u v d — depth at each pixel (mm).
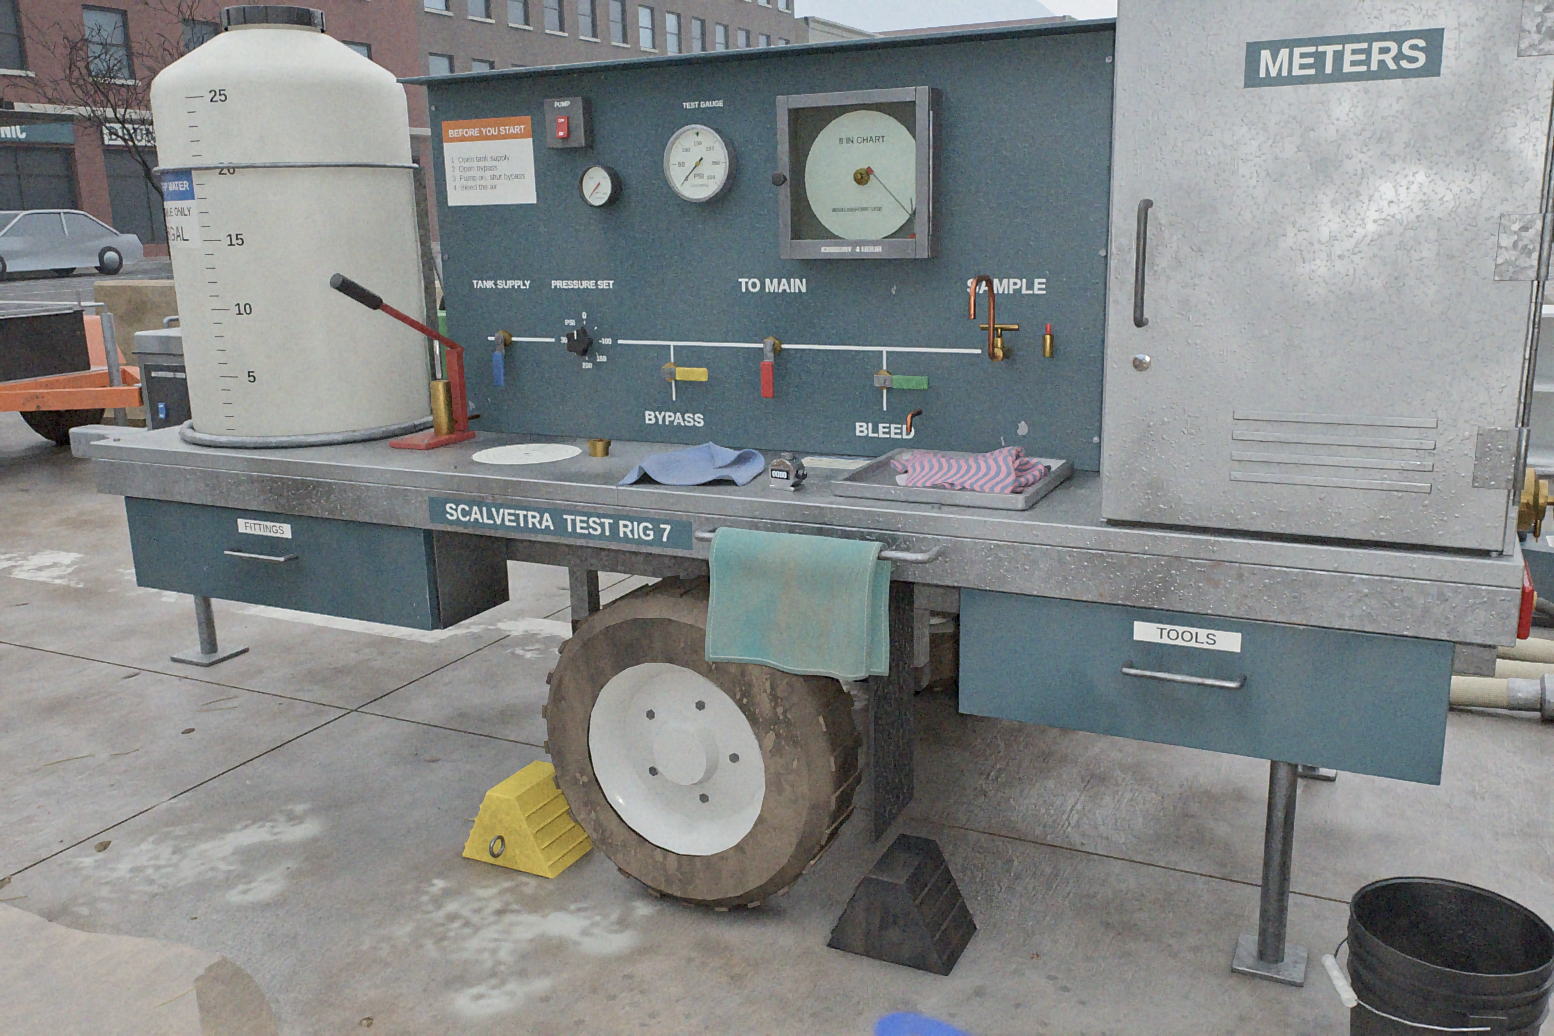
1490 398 1433
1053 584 1691
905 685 1996
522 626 3631
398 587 2227
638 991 1921
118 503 5369
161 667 3374
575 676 2120
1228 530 1606
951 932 1995
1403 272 1444
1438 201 1414
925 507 1780
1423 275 1436
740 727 2064
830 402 2159
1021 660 1747
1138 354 1589
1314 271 1484
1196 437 1583
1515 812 2404
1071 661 1716
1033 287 1967
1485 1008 1524
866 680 2130
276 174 2279
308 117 2280
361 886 2243
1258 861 2251
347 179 2339
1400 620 1513
